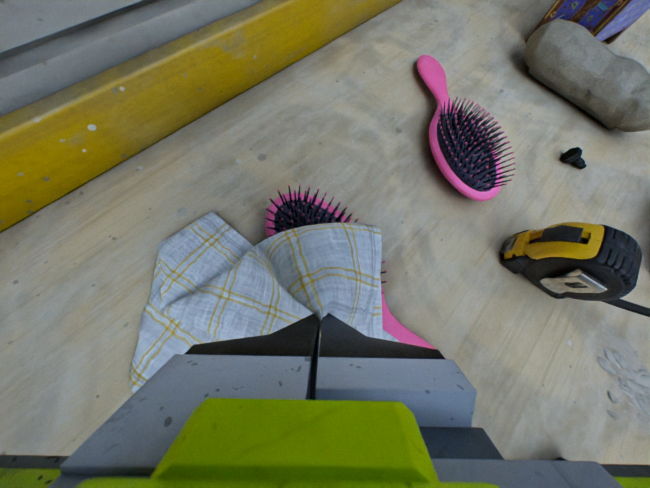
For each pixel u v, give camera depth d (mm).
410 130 276
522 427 188
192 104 232
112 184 215
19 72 155
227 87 247
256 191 229
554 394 198
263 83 275
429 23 349
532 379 200
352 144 260
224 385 53
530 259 206
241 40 225
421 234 233
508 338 209
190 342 179
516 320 216
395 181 251
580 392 201
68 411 160
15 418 156
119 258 195
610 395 202
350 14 301
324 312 114
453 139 230
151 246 201
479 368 198
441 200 249
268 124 256
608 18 288
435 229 237
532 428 188
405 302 210
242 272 183
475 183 222
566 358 209
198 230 195
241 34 221
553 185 273
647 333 226
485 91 313
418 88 301
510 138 290
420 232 234
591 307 228
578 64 287
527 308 221
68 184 202
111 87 179
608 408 199
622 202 276
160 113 216
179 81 210
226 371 58
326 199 234
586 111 316
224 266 199
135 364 168
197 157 234
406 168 258
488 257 233
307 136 257
